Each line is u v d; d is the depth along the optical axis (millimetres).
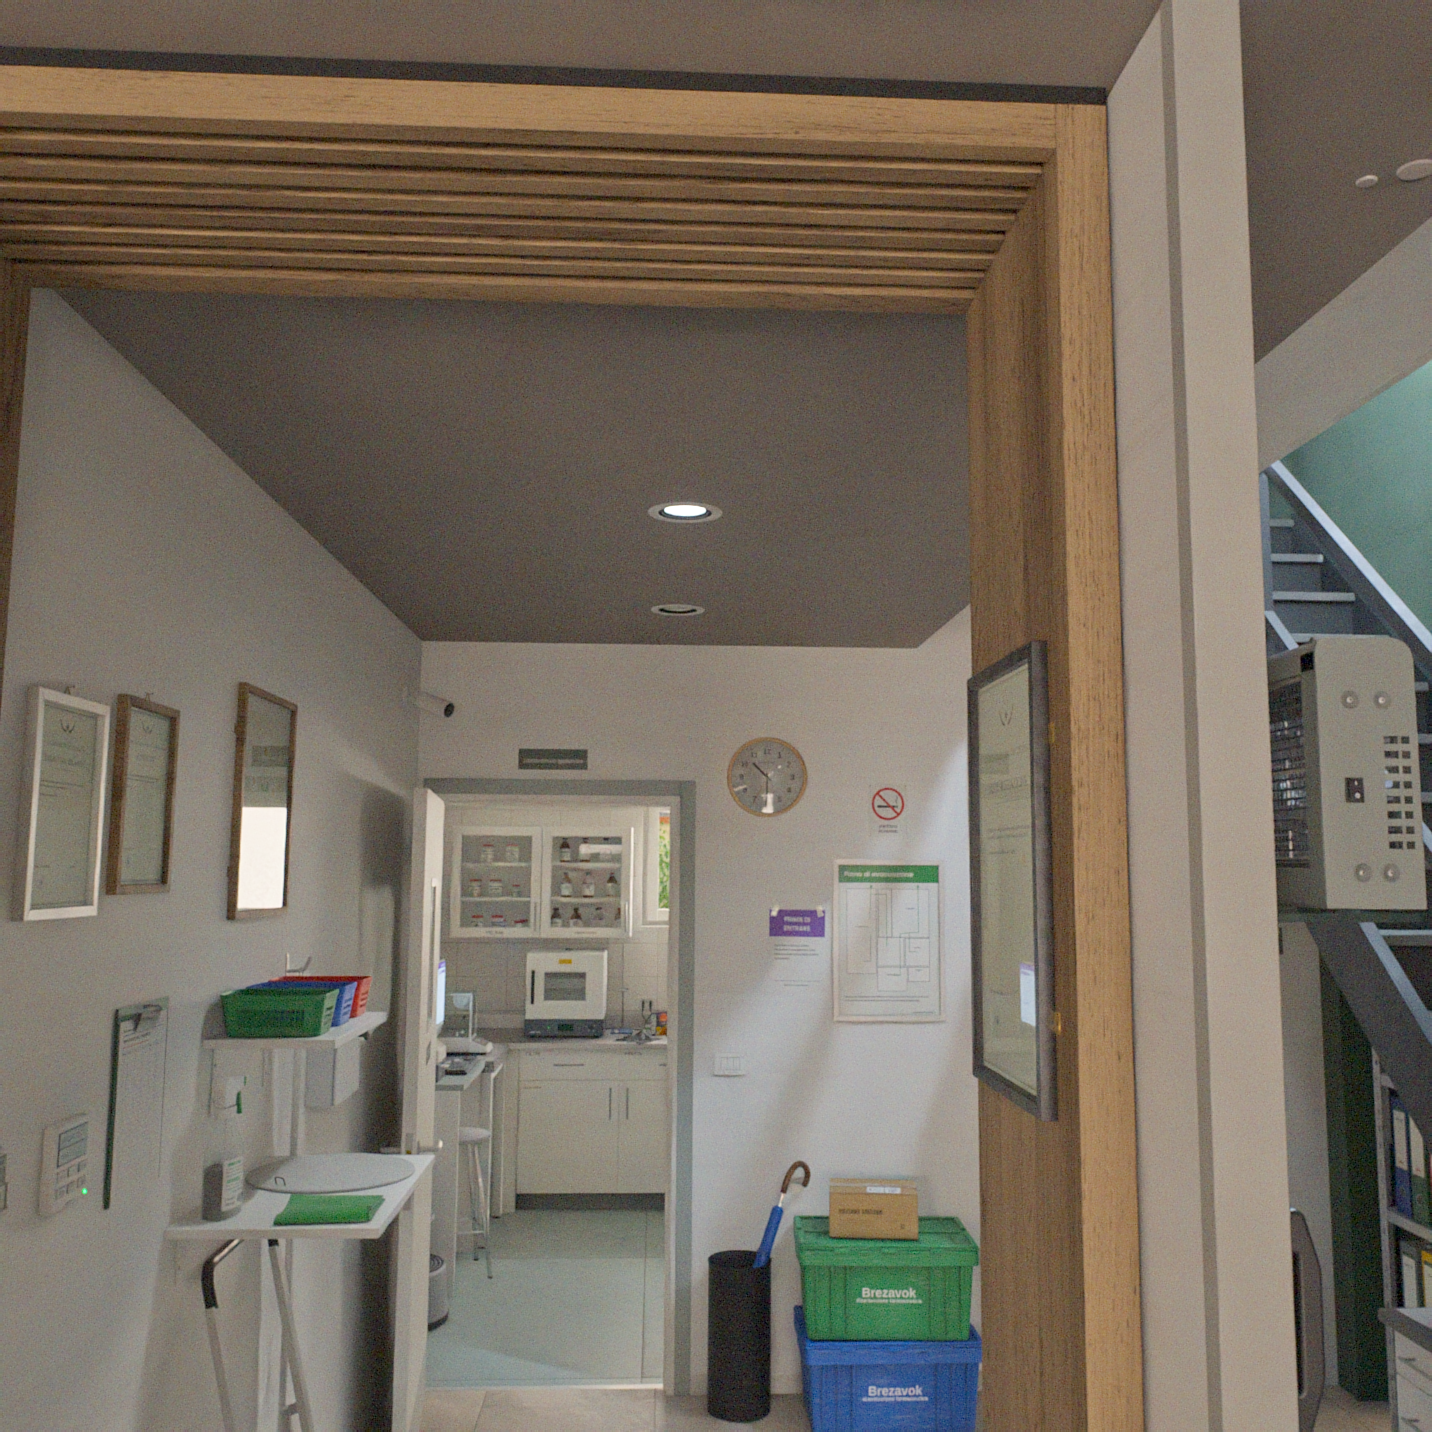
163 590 2379
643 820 8214
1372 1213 4753
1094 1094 1290
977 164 1454
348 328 2067
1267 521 3838
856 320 2024
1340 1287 4812
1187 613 1191
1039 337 1460
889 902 4938
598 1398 4658
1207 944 1142
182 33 1334
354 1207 2480
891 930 4926
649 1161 7197
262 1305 3040
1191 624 1181
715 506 3077
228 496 2729
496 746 4934
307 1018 2651
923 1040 4889
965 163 1454
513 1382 4797
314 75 1371
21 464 1847
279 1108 3157
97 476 2095
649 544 3446
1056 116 1409
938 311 1810
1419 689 4245
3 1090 1818
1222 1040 1133
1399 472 4495
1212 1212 1121
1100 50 1352
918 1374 4359
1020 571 1526
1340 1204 4820
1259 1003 1138
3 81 1353
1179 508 1212
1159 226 1276
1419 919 1193
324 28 1325
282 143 1415
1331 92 1422
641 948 7984
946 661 5062
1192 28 1243
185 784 2502
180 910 2485
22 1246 1879
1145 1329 1275
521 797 4906
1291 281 1880
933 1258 4378
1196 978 1161
